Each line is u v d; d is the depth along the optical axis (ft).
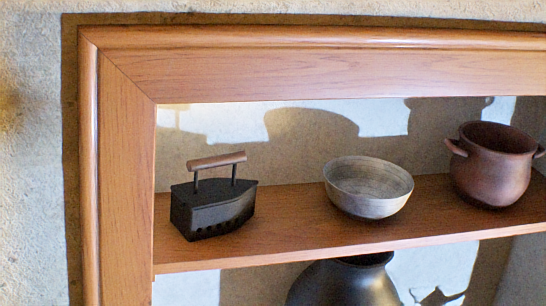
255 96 2.615
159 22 2.457
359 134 3.794
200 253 3.103
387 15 2.722
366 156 3.871
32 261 2.694
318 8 2.620
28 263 2.692
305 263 4.059
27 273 2.709
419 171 4.035
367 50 2.680
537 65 2.974
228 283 3.948
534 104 4.103
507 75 2.944
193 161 3.124
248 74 2.568
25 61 2.356
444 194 3.841
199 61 2.488
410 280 4.391
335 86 2.703
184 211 3.160
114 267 2.739
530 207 3.795
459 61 2.834
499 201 3.634
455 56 2.818
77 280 2.795
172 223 3.303
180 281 3.840
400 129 3.866
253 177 3.701
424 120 3.892
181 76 2.490
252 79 2.582
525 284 4.402
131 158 2.564
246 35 2.494
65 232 2.686
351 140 3.795
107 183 2.576
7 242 2.624
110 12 2.383
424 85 2.830
